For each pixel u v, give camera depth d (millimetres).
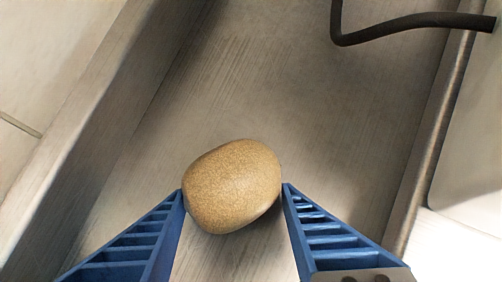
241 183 172
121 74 197
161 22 215
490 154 119
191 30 254
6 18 158
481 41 175
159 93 241
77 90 189
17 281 179
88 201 212
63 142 180
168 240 155
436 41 240
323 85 235
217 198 172
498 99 130
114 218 218
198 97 238
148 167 226
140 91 221
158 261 137
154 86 235
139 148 230
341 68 238
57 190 183
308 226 153
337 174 217
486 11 187
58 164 178
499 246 163
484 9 192
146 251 141
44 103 195
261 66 242
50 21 179
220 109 235
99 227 217
